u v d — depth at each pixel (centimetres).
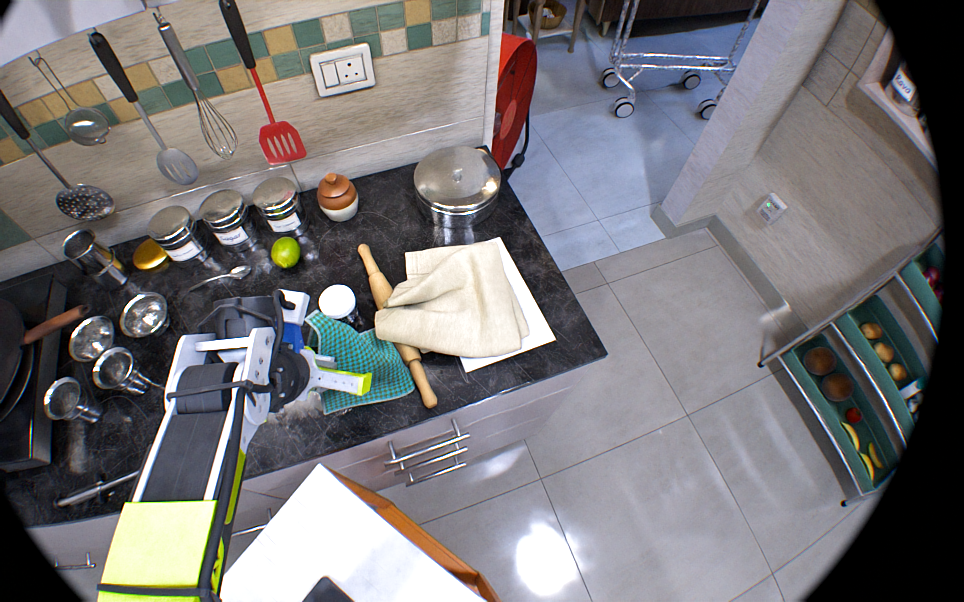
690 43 291.7
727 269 186.2
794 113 140.7
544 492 139.7
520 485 141.2
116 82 61.6
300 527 60.9
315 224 95.9
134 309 81.1
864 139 117.7
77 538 78.4
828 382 136.1
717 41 294.3
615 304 178.2
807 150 140.1
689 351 165.6
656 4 264.5
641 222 201.9
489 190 90.8
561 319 81.6
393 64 83.5
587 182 216.8
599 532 132.0
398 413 72.6
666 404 154.5
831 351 139.7
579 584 123.8
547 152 229.6
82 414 67.6
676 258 190.1
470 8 79.1
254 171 92.7
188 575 22.7
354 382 49.5
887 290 122.4
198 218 97.6
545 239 197.6
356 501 63.0
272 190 87.1
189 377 34.2
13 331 67.5
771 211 158.6
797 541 124.4
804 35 114.0
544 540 131.5
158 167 76.9
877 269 124.8
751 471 139.3
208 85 74.2
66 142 71.8
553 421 152.7
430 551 118.6
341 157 97.7
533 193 213.5
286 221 88.9
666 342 168.1
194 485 27.7
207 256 91.5
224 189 88.1
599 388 158.9
